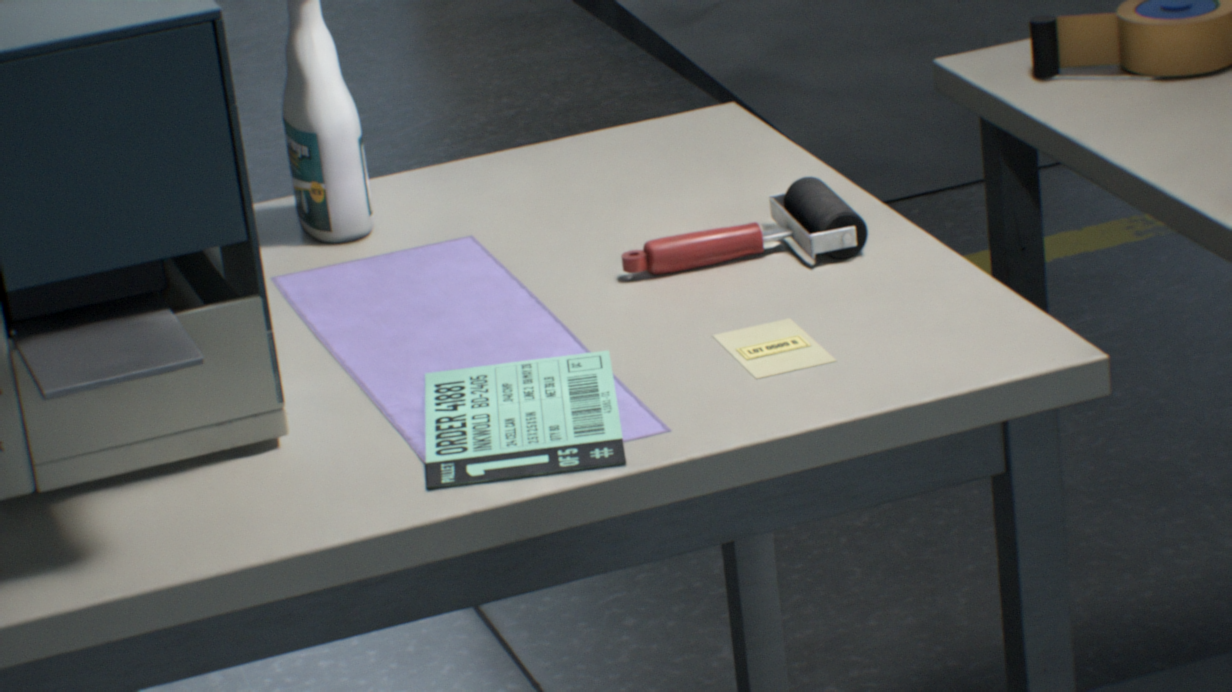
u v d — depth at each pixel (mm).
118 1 2328
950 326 2478
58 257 2299
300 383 2516
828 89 5843
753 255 2669
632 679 3886
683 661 3915
